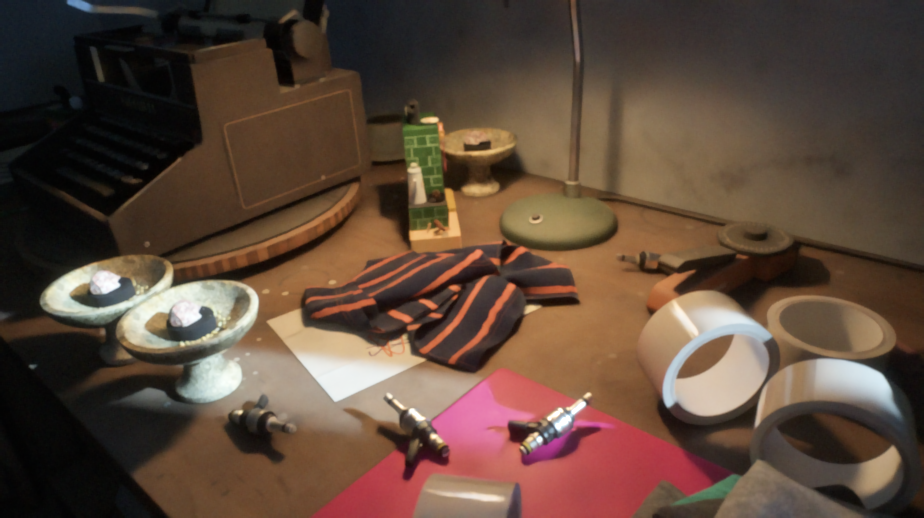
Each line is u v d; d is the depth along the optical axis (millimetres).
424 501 349
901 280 689
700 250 666
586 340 632
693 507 388
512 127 1028
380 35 1146
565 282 710
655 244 796
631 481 473
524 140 1022
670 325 502
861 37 672
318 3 825
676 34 798
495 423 536
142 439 550
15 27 1763
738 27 748
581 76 800
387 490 481
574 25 767
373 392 584
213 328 578
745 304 668
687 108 825
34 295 788
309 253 838
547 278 707
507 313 657
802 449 492
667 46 812
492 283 686
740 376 532
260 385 604
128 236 716
